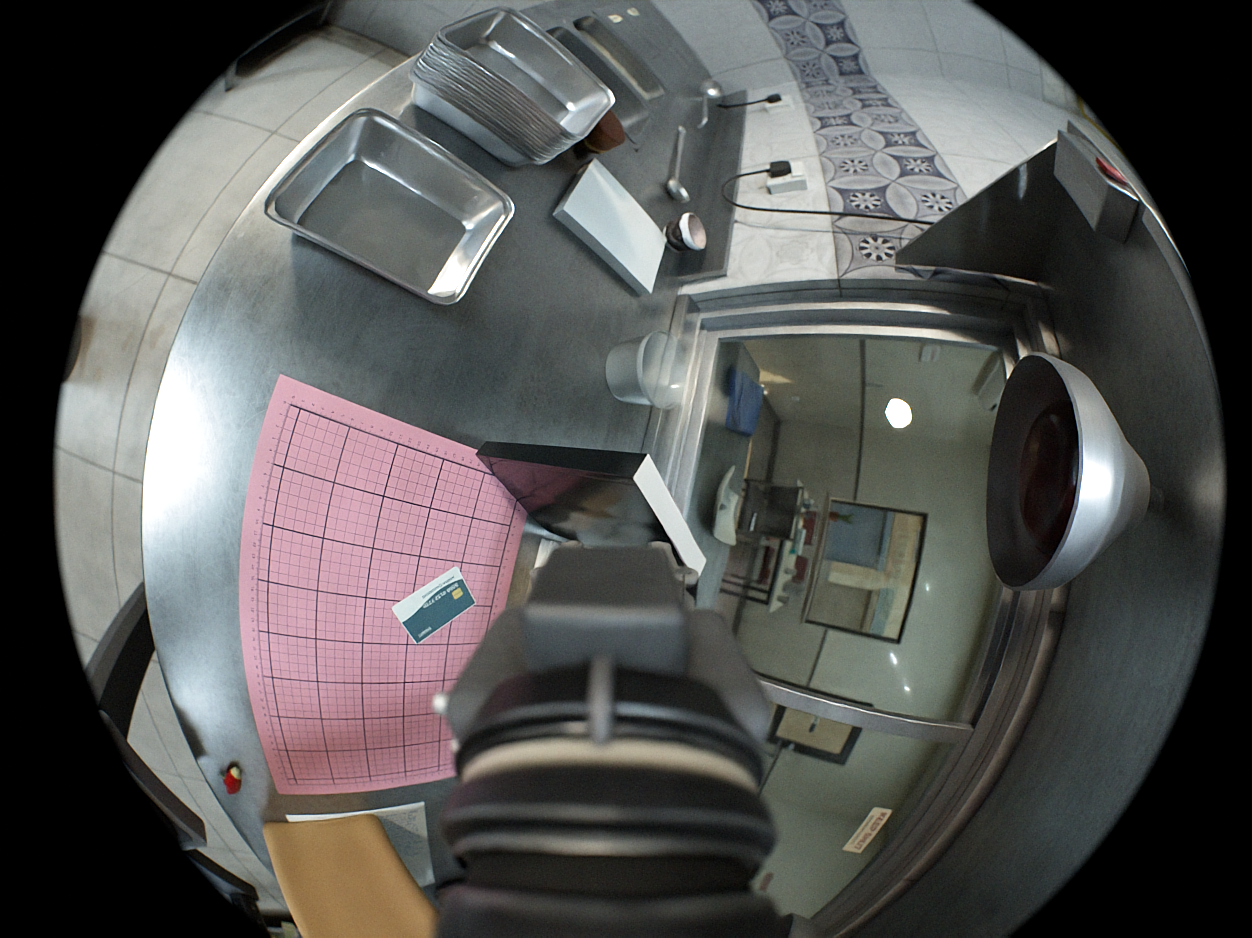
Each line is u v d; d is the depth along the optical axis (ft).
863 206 1.271
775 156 1.698
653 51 1.177
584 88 0.687
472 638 1.099
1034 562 0.459
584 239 1.250
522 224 1.011
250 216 0.255
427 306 0.829
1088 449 0.207
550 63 0.544
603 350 1.487
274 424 0.517
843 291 1.420
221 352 0.340
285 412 0.539
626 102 1.293
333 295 0.580
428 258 0.780
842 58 1.064
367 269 0.637
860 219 1.283
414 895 0.333
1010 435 0.596
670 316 1.878
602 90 0.705
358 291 0.638
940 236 0.826
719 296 1.831
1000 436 0.624
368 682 0.751
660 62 1.277
